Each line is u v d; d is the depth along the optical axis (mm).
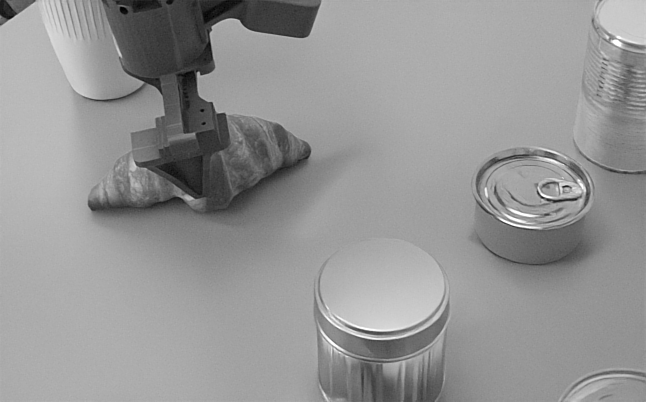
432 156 857
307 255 787
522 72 927
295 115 897
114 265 787
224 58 954
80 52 875
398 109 898
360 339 633
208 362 723
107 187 811
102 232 810
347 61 945
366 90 917
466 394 699
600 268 770
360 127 884
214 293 765
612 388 567
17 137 889
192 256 790
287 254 789
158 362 724
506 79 921
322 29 979
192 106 721
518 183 779
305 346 730
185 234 806
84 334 743
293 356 724
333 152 864
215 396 704
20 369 724
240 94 918
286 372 715
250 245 796
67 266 787
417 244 792
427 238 795
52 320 753
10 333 746
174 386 710
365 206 820
